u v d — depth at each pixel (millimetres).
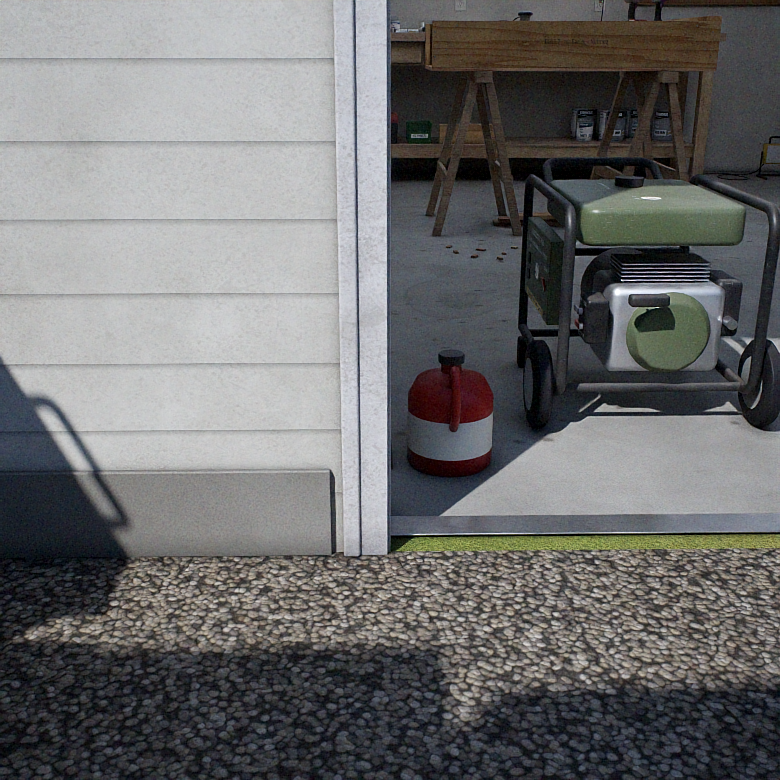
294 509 1588
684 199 2115
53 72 1356
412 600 1488
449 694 1273
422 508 1786
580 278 3559
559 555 1620
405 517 1744
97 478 1562
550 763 1150
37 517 1584
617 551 1633
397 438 2105
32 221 1428
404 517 1744
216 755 1163
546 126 6484
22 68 1353
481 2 6207
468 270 3685
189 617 1444
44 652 1360
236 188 1417
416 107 6424
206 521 1593
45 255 1446
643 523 1722
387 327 1486
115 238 1439
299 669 1323
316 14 1336
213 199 1422
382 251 1443
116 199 1419
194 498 1578
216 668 1325
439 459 1899
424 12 6221
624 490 1859
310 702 1257
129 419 1540
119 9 1329
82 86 1363
